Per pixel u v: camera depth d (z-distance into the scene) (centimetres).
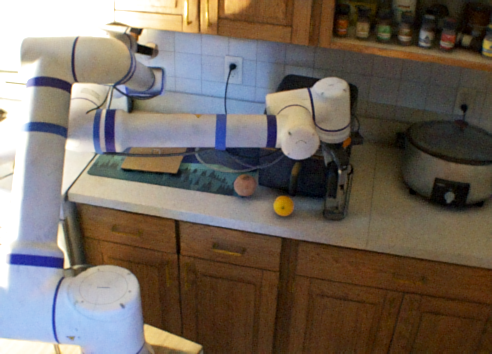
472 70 216.5
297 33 191.2
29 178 138.6
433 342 212.4
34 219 137.2
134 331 136.2
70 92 148.1
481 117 225.6
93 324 130.0
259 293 217.2
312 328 220.7
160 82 202.4
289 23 190.7
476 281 193.4
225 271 213.9
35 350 153.2
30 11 242.0
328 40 192.4
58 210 142.7
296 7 186.6
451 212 203.8
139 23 200.6
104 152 160.7
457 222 199.3
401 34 191.4
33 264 133.7
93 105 160.4
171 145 159.0
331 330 219.3
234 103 244.3
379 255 195.9
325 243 194.3
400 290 202.0
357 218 199.5
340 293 208.2
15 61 257.0
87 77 146.8
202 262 213.9
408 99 228.6
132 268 223.5
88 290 133.3
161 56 241.0
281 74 234.5
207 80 242.6
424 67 220.2
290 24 190.8
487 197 205.4
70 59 144.2
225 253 204.7
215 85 243.1
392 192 212.4
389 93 229.0
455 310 201.9
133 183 211.4
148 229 210.9
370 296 206.2
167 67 243.1
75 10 237.8
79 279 136.0
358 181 217.3
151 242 213.9
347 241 192.0
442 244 189.6
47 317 131.1
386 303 206.4
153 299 230.2
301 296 212.8
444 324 206.6
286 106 166.1
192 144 159.1
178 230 210.8
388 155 232.6
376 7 204.1
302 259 203.5
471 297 197.4
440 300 200.8
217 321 229.2
